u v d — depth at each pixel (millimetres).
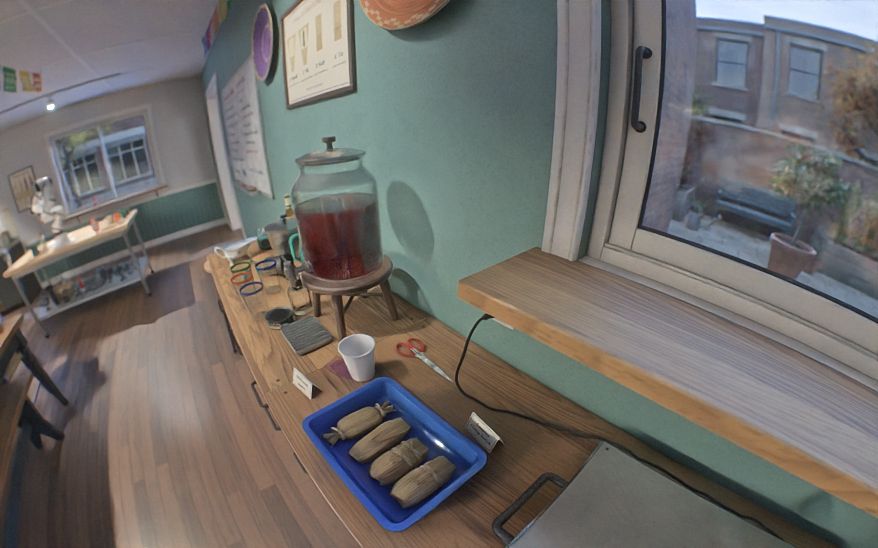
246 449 1351
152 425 1377
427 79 605
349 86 798
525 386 679
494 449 541
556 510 377
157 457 1203
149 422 1391
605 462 439
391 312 896
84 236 2105
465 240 714
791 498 281
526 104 474
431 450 538
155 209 3926
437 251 804
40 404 1263
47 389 1359
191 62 2755
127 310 2453
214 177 4406
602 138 429
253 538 950
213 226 4693
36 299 2617
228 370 1852
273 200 1875
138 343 2023
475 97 541
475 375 715
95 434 1215
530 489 426
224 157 3928
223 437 1395
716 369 274
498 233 634
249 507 1076
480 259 700
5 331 910
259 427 1483
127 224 2300
